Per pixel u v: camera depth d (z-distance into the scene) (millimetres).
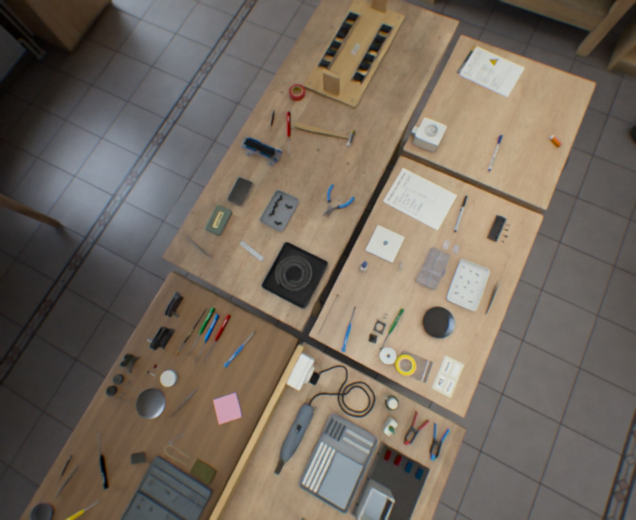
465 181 1263
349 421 1021
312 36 1345
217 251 1163
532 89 1300
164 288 1246
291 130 1254
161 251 2073
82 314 2009
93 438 1141
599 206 2003
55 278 2068
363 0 1373
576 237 1968
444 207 1210
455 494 1706
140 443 1130
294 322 1096
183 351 1191
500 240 1174
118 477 1110
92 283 2049
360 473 984
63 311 2019
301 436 984
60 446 1849
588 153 2084
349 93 1264
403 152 1284
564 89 1294
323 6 1376
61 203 2180
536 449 1734
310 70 1310
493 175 1229
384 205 1223
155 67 2384
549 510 1671
